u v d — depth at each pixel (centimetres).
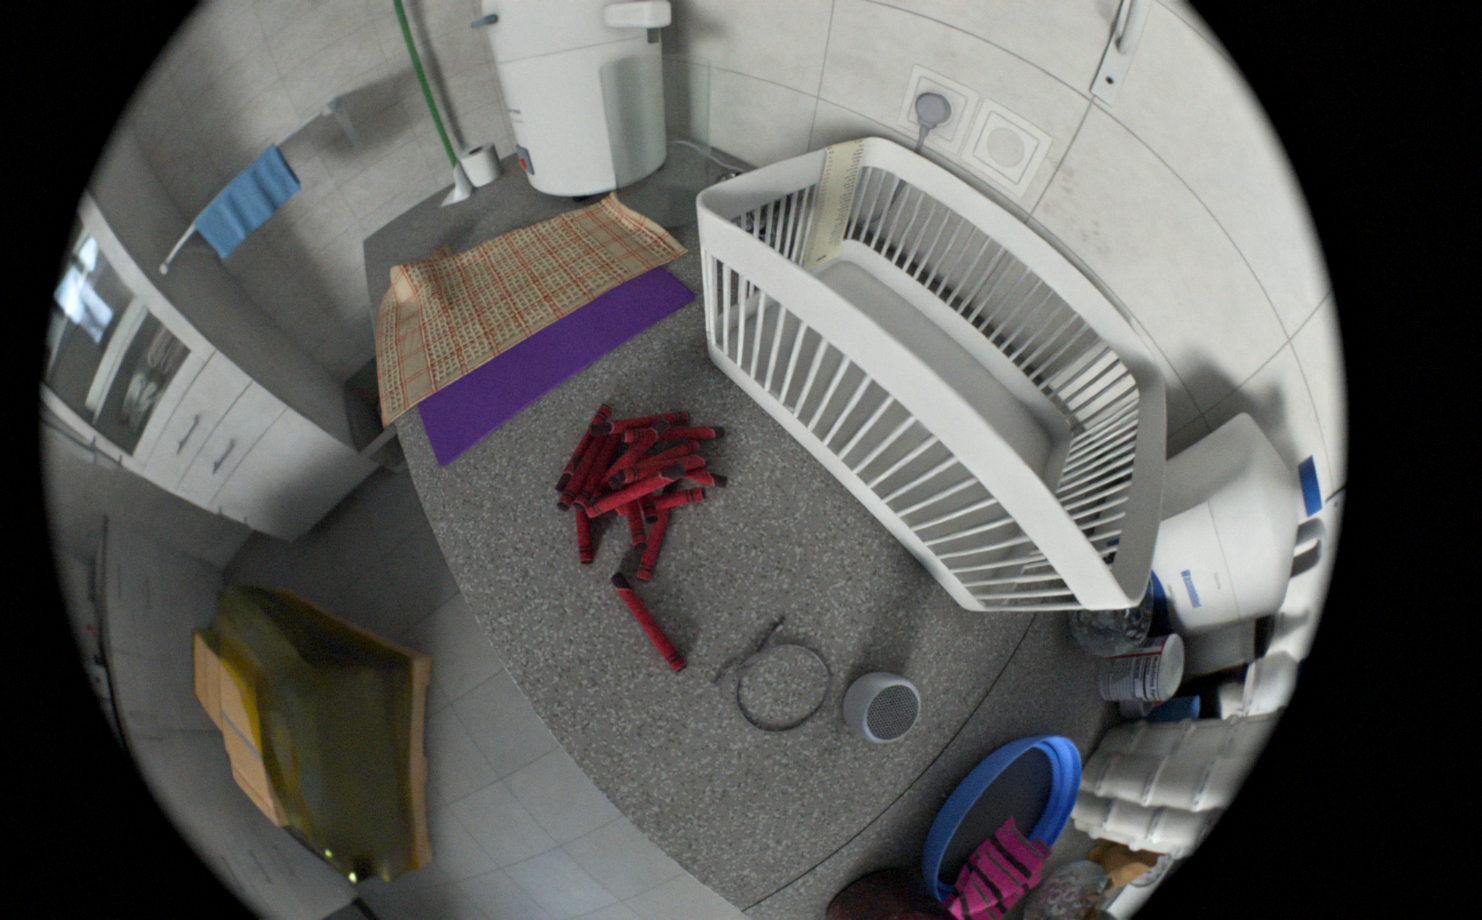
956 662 22.2
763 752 20.4
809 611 24.9
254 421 64.6
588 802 76.6
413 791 64.4
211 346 42.6
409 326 37.0
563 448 30.7
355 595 100.9
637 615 24.1
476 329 36.2
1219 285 9.1
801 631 24.3
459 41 60.2
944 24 17.5
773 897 13.9
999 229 24.7
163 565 48.0
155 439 32.1
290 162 50.1
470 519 27.9
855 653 23.4
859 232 44.4
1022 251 24.0
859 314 16.4
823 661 23.3
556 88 31.5
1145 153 10.4
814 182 27.3
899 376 16.8
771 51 34.3
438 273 40.1
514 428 31.6
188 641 45.3
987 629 23.1
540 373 33.7
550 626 24.4
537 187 46.8
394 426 107.4
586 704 22.0
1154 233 13.9
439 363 34.4
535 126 36.4
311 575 101.8
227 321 50.3
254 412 63.4
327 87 42.8
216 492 59.1
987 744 18.4
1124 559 12.2
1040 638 22.0
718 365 33.4
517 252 41.5
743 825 17.6
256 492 74.7
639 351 35.0
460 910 43.5
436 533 27.2
